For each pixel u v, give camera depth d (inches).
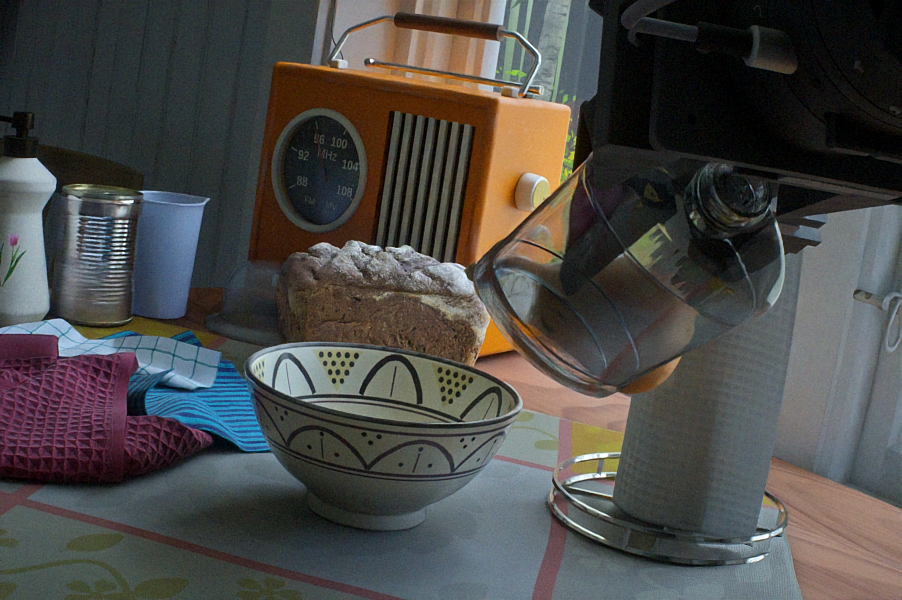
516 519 29.95
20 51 80.55
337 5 51.48
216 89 59.22
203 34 60.25
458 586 25.62
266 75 54.35
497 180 42.52
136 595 22.75
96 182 59.80
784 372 27.82
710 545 29.62
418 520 28.50
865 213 36.37
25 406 28.75
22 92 80.00
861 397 37.80
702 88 13.98
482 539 28.38
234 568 24.75
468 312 39.69
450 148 42.77
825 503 34.35
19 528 24.64
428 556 26.96
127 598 22.55
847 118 12.40
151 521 26.34
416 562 26.54
